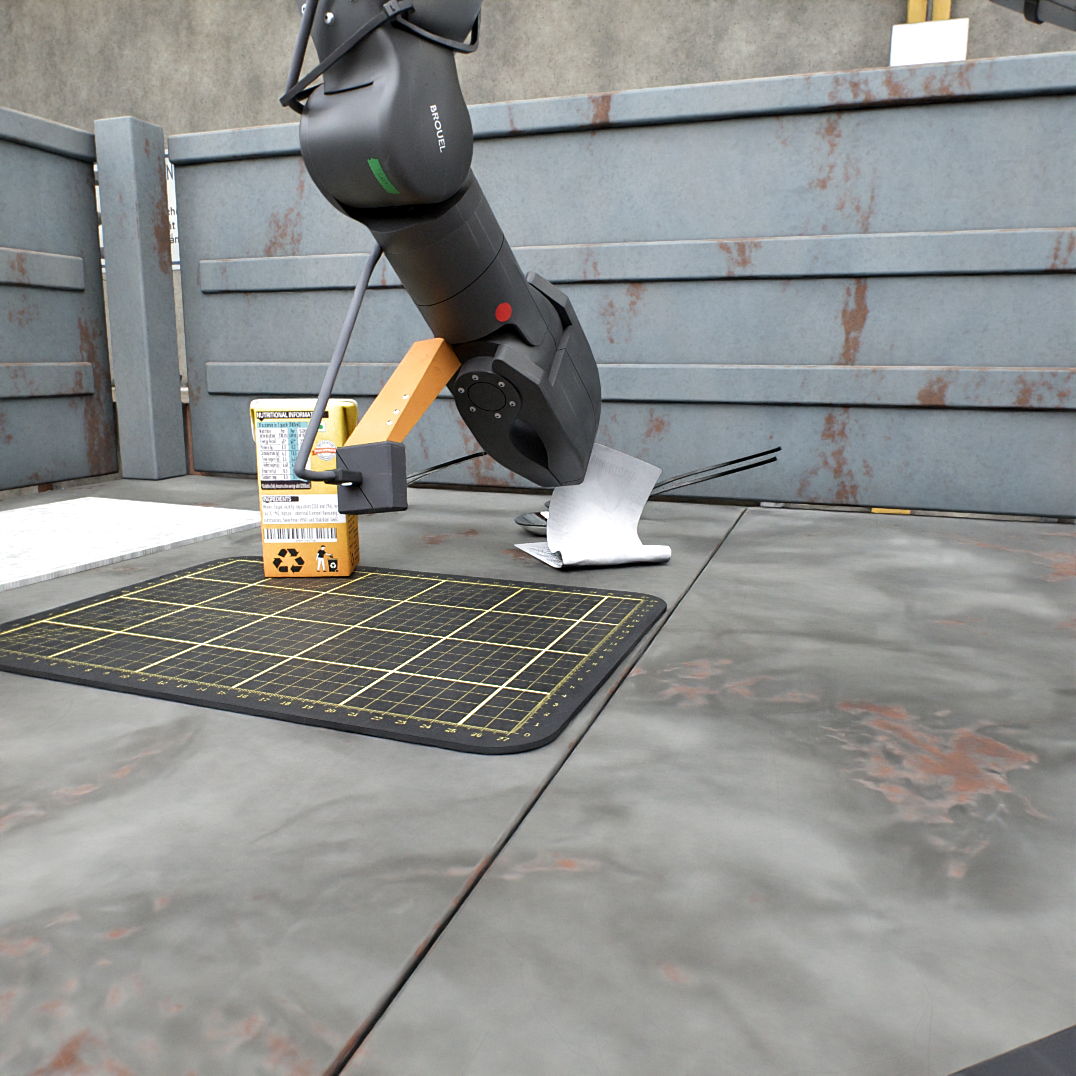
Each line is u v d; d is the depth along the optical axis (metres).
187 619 0.448
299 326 0.948
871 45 2.418
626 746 0.311
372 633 0.427
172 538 0.646
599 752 0.306
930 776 0.288
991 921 0.213
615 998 0.187
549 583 0.537
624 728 0.326
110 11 3.179
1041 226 0.710
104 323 0.980
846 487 0.796
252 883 0.228
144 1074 0.166
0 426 0.867
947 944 0.204
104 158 0.930
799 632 0.442
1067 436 0.731
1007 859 0.240
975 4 2.321
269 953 0.201
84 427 0.964
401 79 0.420
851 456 0.790
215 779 0.284
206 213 0.961
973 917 0.214
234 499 0.855
